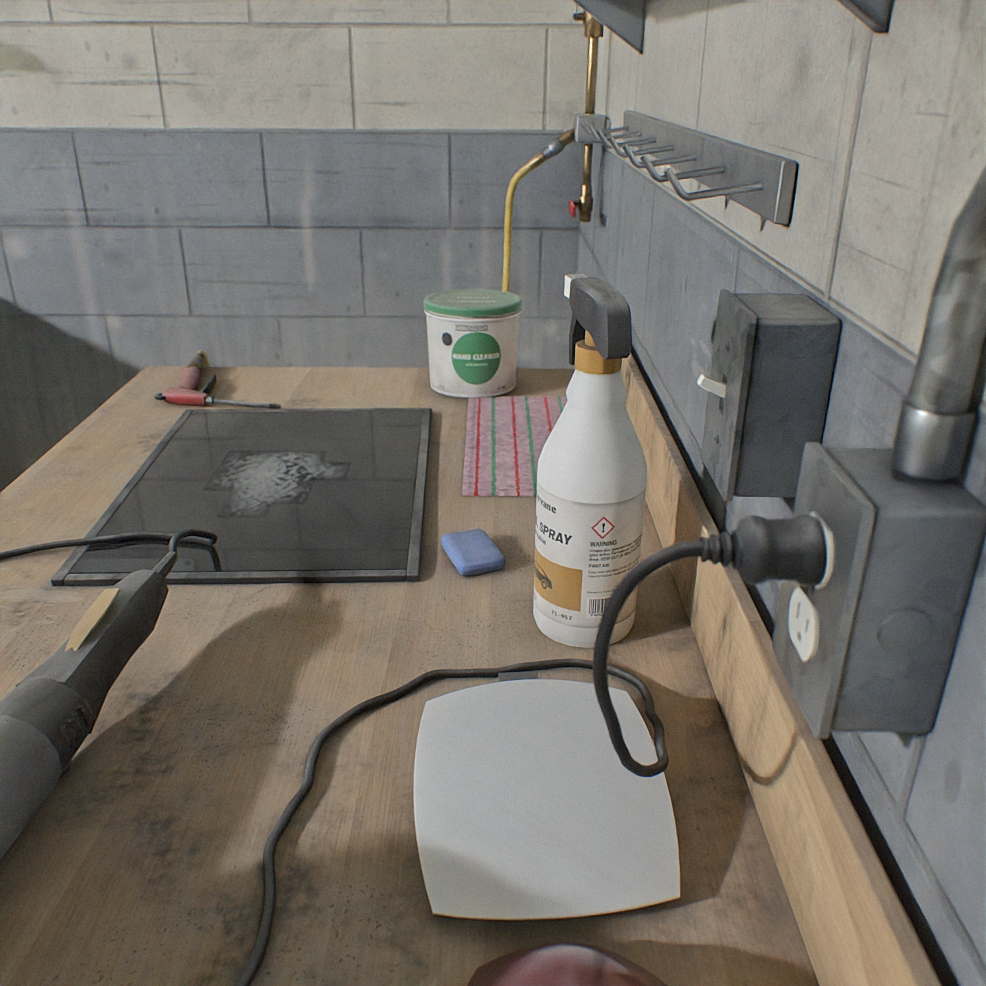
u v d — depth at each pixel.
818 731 0.397
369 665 0.733
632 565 0.738
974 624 0.367
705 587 0.732
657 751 0.589
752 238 0.681
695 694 0.701
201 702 0.690
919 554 0.361
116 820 0.581
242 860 0.553
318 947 0.498
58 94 1.899
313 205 1.994
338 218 2.005
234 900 0.526
